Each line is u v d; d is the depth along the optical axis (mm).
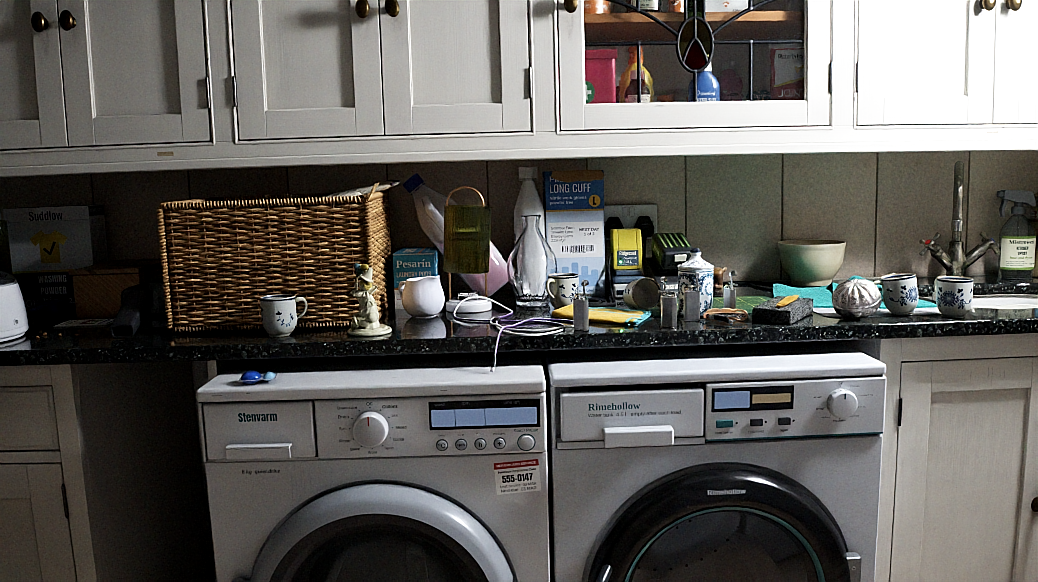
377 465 1405
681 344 1482
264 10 1665
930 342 1531
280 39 1674
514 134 1704
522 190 1887
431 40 1684
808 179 2059
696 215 2064
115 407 1662
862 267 2095
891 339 1528
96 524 1561
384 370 1475
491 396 1387
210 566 2154
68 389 1496
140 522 1753
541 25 1677
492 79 1699
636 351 1569
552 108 1701
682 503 1393
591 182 1879
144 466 1786
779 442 1429
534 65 1688
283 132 1692
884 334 1490
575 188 1879
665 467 1429
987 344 1535
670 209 2060
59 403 1499
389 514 1364
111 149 1685
